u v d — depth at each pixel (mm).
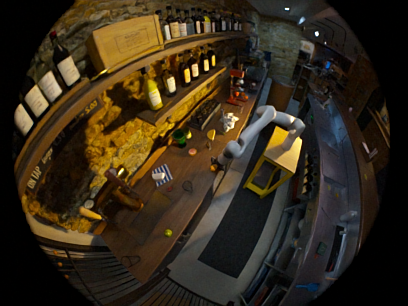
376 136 883
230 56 1749
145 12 428
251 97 1616
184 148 1156
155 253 616
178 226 742
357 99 1761
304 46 6554
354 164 650
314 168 1017
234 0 1028
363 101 1564
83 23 198
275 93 2192
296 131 792
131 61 401
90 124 505
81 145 489
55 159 321
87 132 505
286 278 452
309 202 836
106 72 337
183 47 572
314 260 404
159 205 819
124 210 813
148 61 445
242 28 1317
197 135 1242
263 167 1631
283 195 1559
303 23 1396
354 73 1519
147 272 517
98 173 642
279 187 1648
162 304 579
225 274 1003
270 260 953
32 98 116
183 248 1272
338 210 573
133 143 870
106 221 442
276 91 2143
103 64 306
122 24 267
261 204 1536
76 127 402
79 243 485
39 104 154
